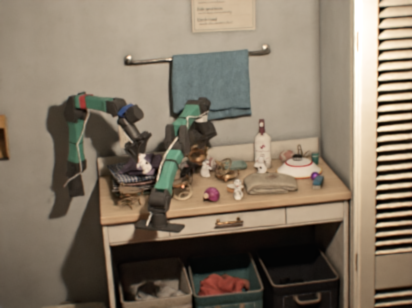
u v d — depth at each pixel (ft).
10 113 12.316
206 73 12.201
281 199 11.364
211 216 11.391
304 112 13.008
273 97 12.855
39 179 12.699
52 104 12.369
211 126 11.932
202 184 12.088
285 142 12.983
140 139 11.179
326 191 11.547
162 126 12.731
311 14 12.537
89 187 12.859
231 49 12.519
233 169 12.587
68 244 13.100
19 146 12.492
